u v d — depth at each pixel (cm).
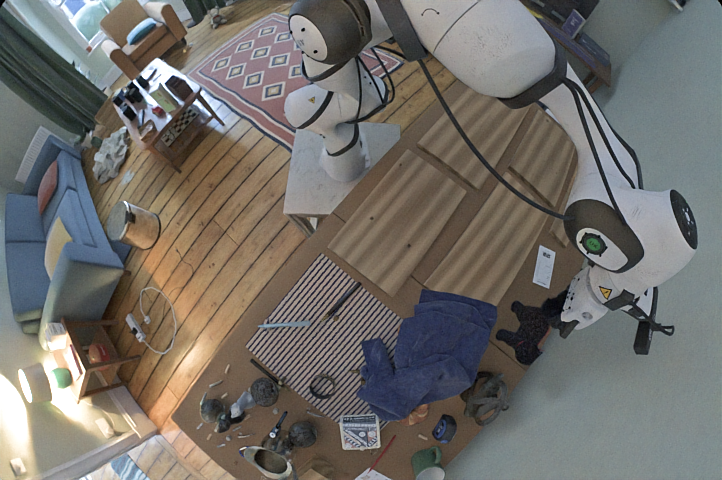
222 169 149.5
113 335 127.1
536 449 36.7
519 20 12.2
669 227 11.5
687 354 15.3
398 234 64.1
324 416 56.5
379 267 62.6
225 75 165.8
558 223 65.0
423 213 65.1
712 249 16.1
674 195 11.4
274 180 147.6
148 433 103.4
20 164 79.9
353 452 55.0
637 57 65.1
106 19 93.5
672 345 20.3
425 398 52.9
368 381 54.1
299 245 140.5
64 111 104.9
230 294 135.1
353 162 77.8
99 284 104.6
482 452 50.4
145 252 139.2
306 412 55.5
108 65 154.5
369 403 52.6
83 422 62.6
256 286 136.1
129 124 112.6
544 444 36.0
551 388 47.9
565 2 77.7
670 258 12.1
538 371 57.2
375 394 51.9
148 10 125.9
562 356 52.3
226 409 56.7
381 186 66.4
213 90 162.8
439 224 64.6
